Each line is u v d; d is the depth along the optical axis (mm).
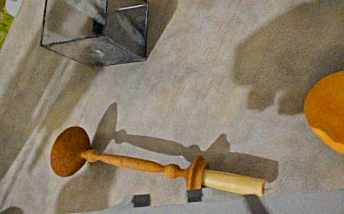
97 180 317
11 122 392
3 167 382
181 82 298
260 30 273
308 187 233
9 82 410
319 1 256
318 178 231
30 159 365
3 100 408
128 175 303
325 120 190
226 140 267
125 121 317
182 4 315
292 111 248
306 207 105
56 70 375
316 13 255
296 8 263
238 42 280
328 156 231
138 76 321
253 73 269
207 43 294
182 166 280
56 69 376
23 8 428
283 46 262
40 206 344
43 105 373
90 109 340
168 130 293
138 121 310
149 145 299
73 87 358
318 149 235
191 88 292
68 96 358
